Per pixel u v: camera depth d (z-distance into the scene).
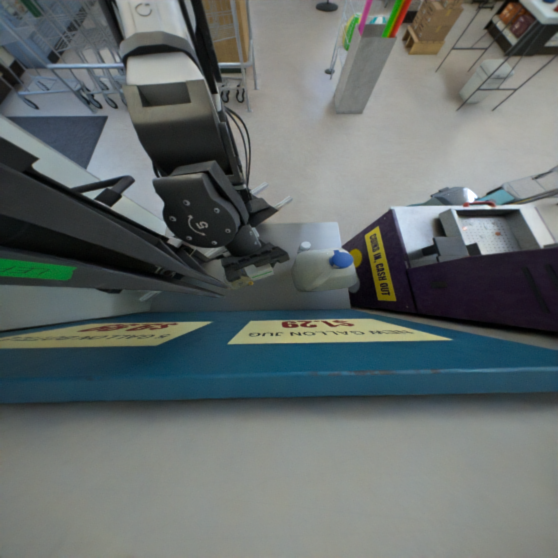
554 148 1.895
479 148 1.892
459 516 0.054
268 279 0.516
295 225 0.573
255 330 0.211
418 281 0.450
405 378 0.094
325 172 1.781
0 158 0.054
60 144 1.887
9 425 0.096
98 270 0.073
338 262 0.264
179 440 0.084
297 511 0.056
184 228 0.117
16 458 0.076
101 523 0.054
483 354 0.119
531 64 2.391
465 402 0.109
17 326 0.325
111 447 0.081
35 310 0.350
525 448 0.077
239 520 0.054
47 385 0.093
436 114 2.064
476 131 1.975
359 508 0.056
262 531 0.051
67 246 0.077
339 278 0.300
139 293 0.615
